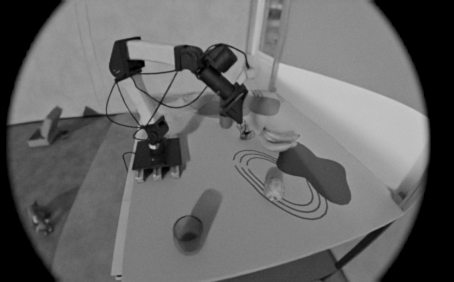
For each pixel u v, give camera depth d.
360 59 0.793
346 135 0.937
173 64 0.529
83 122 2.691
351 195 0.690
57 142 2.253
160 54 0.529
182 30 2.384
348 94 0.894
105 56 2.373
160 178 0.713
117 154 2.087
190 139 0.956
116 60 0.551
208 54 0.503
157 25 2.288
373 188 0.721
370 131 0.795
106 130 2.533
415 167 0.594
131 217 0.582
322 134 1.058
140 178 0.689
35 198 1.522
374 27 0.681
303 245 0.529
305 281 0.927
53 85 2.417
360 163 0.854
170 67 2.644
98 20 2.095
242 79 0.550
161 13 2.212
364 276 0.953
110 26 2.172
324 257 1.034
